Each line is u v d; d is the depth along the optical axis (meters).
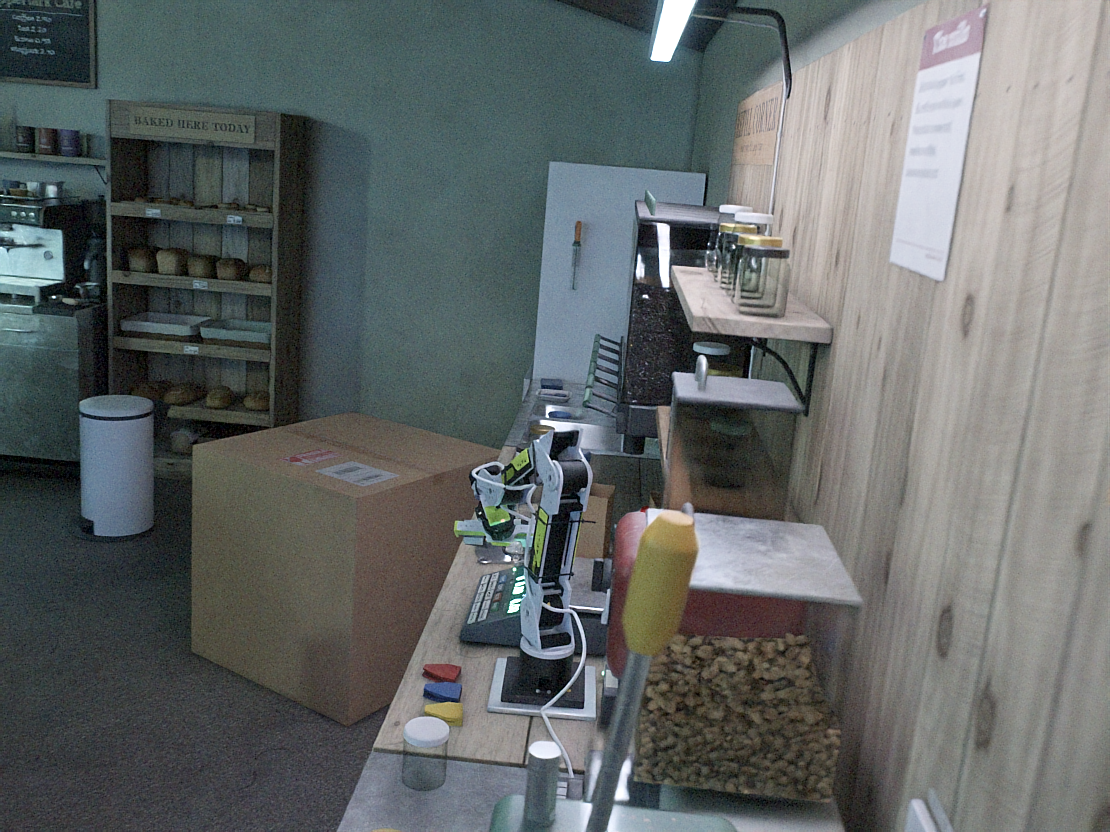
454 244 5.647
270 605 3.509
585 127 5.467
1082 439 0.689
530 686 1.831
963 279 0.952
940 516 0.954
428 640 2.034
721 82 4.076
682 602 0.627
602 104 5.435
